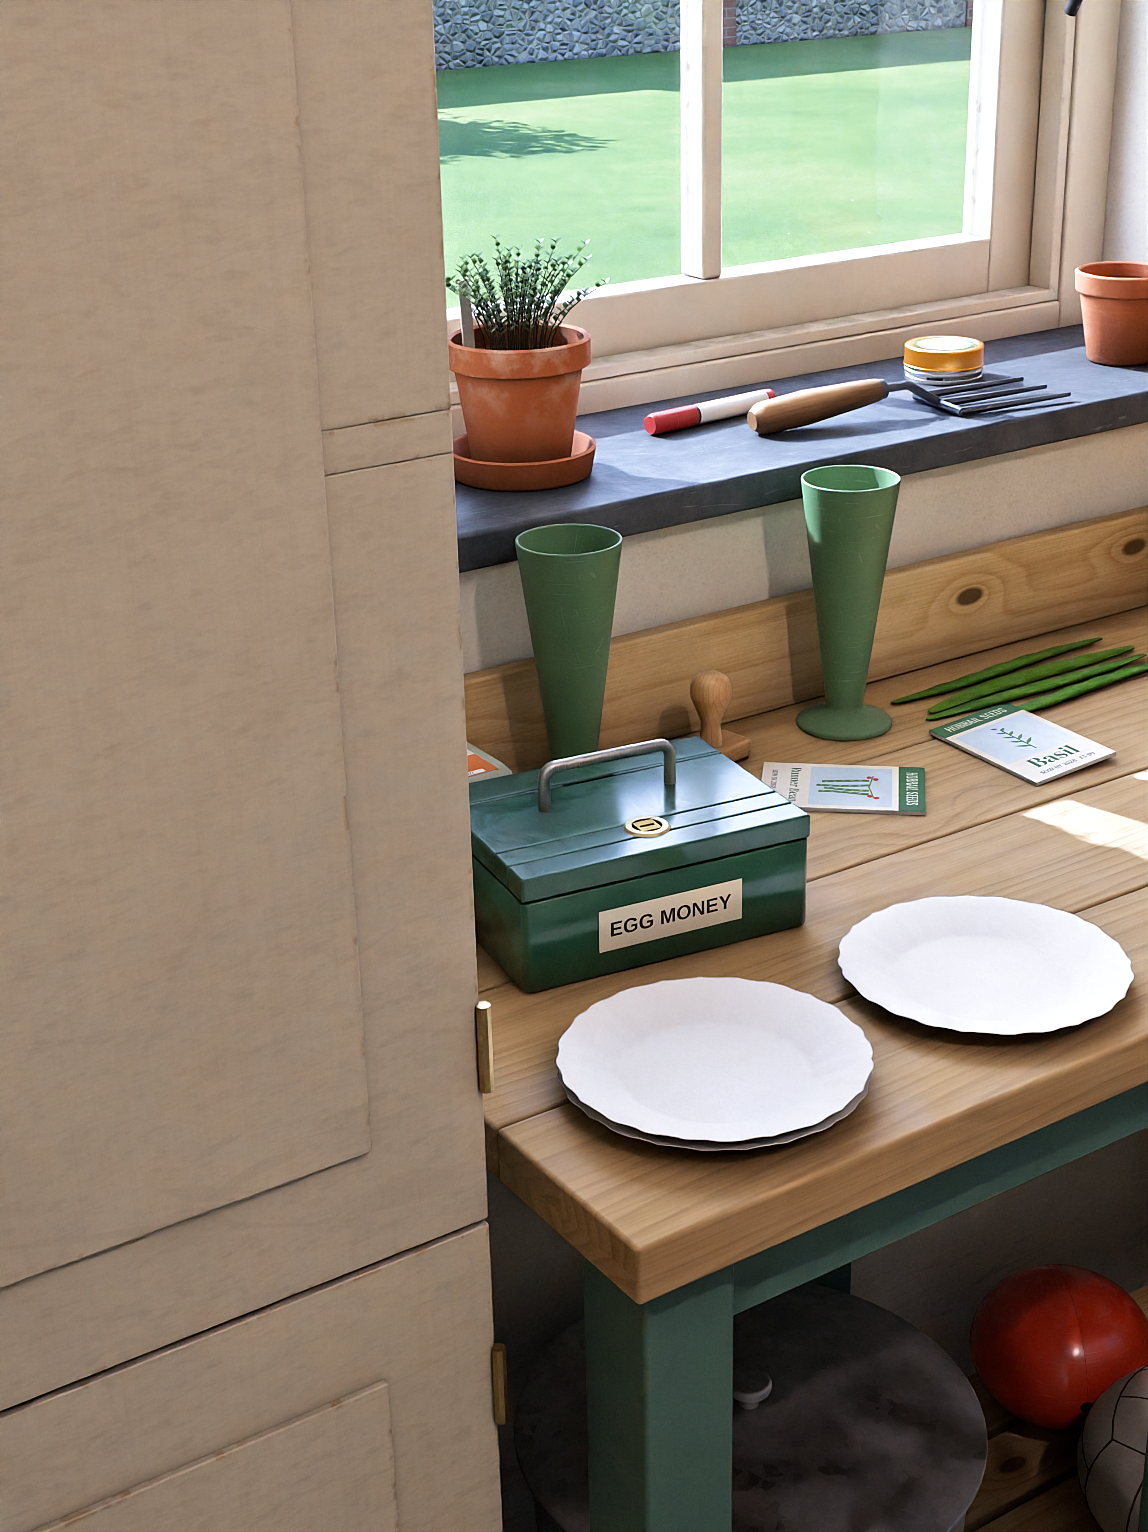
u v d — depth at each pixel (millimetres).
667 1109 1165
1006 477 1810
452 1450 1175
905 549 1772
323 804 986
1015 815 1523
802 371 1935
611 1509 1201
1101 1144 1334
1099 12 1995
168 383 878
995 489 1808
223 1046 998
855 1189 1138
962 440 1740
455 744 1023
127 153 838
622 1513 1191
